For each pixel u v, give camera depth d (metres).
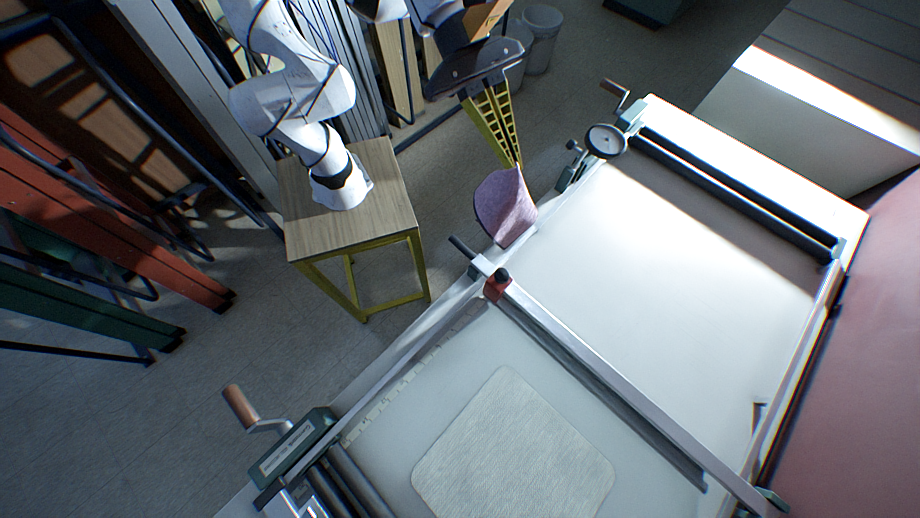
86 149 1.278
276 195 1.443
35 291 0.992
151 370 1.479
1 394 1.417
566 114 2.309
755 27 2.877
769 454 0.631
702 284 0.781
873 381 0.570
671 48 2.698
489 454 0.609
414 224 0.927
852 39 1.104
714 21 2.898
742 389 0.678
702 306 0.757
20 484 1.281
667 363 0.697
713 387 0.678
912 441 0.466
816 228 0.820
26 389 1.429
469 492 0.582
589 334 0.719
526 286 0.765
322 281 1.034
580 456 0.612
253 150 1.237
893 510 0.430
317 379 1.485
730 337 0.726
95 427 1.374
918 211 0.766
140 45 1.081
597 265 0.795
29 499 1.261
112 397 1.426
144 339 1.370
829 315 0.759
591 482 0.594
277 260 1.739
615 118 2.307
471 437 0.620
